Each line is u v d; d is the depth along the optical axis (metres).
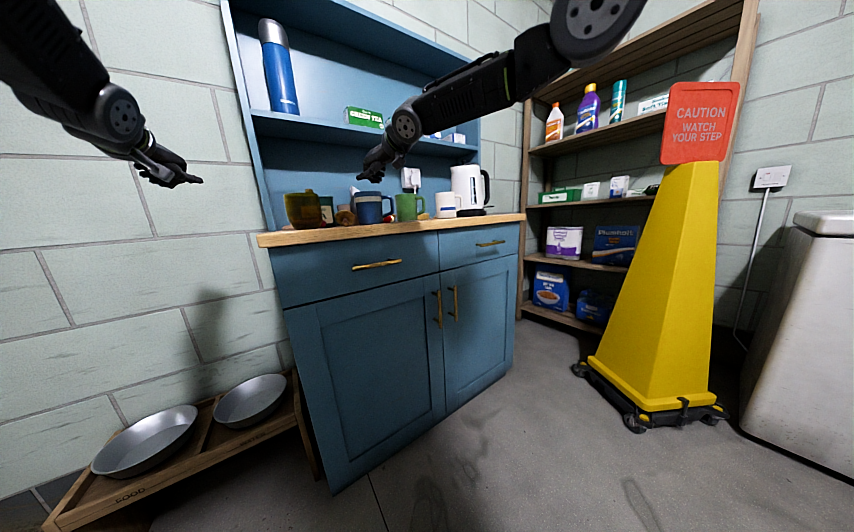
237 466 0.802
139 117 0.266
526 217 1.567
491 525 0.606
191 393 0.720
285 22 0.673
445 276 0.755
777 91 0.850
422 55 0.865
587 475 0.706
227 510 0.670
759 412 0.713
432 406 0.834
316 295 0.526
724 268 1.064
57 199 0.506
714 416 0.791
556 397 1.022
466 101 0.340
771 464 0.673
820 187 0.813
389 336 0.676
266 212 0.621
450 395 0.885
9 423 0.512
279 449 0.861
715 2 0.746
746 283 1.007
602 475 0.701
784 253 0.829
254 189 0.726
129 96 0.244
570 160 1.557
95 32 0.493
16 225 0.478
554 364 1.244
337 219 0.586
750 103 0.911
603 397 0.999
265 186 0.610
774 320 0.728
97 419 0.603
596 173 1.443
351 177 0.883
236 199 0.704
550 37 0.251
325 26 0.701
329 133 0.727
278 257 0.468
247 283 0.760
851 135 0.741
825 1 0.723
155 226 0.611
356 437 0.671
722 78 0.959
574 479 0.698
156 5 0.538
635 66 1.113
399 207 0.736
